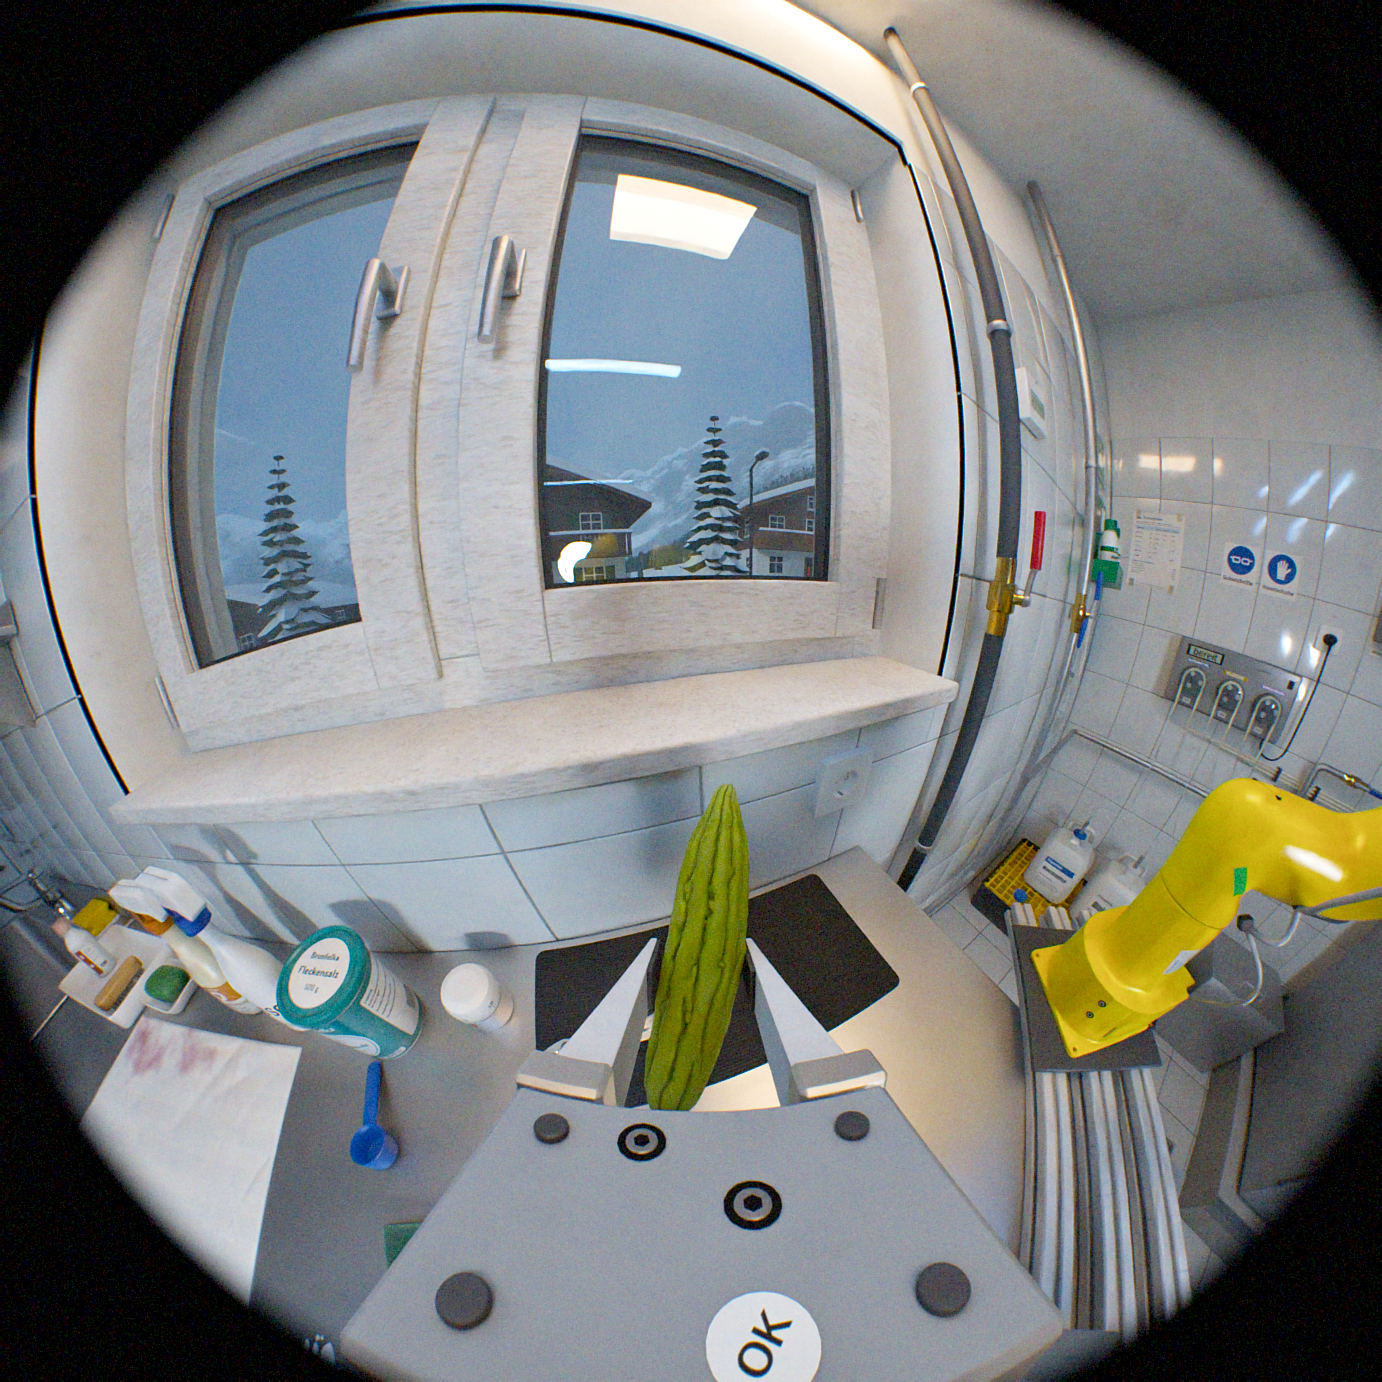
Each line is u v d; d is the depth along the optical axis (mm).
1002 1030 157
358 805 151
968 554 326
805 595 386
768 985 88
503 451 216
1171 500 379
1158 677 570
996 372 197
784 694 324
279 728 197
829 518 386
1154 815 564
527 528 253
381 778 165
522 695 323
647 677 371
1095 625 798
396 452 172
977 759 547
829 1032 209
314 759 171
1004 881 982
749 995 99
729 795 147
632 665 359
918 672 401
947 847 686
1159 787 558
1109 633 748
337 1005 88
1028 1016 143
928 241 142
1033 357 254
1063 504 413
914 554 391
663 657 370
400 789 164
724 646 393
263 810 110
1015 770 740
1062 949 171
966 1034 169
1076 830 780
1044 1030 123
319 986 92
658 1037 96
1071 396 330
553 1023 207
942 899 744
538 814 242
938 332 221
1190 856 76
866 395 309
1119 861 611
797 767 332
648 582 316
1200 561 343
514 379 190
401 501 193
